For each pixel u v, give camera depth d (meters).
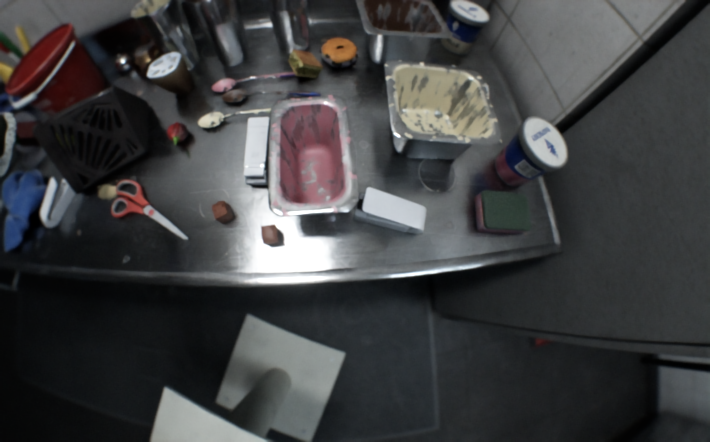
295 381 1.041
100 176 0.373
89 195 0.376
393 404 1.035
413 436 0.980
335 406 1.022
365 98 0.469
